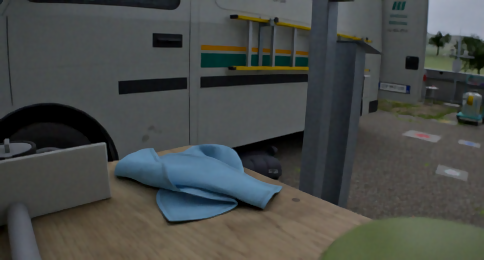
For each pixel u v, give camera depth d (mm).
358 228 136
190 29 1931
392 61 4102
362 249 119
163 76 1872
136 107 1788
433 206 2076
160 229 308
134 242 281
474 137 4287
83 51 1492
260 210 359
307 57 2879
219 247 283
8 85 1257
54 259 239
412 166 2945
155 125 1906
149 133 1888
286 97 2775
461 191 2319
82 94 1540
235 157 482
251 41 2234
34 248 220
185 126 2071
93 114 1608
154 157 485
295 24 2521
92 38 1510
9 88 1263
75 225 298
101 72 1590
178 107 2000
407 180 2581
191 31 1940
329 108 920
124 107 1733
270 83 2572
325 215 348
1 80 1228
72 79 1484
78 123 1807
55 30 1363
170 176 404
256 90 2482
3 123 1477
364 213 2009
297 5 2645
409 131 4504
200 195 365
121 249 268
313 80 894
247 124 2491
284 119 2821
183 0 1854
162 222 322
